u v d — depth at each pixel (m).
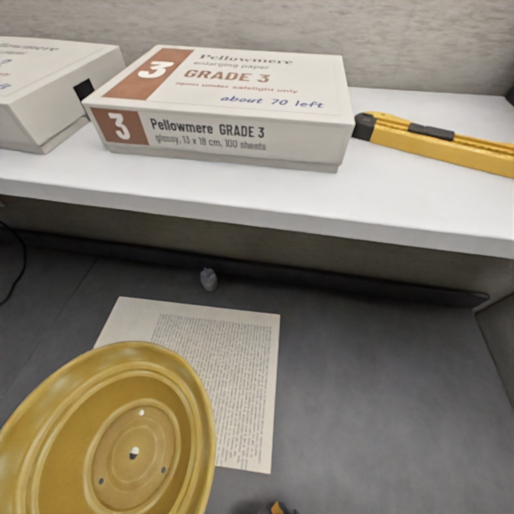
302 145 0.181
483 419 0.489
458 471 0.442
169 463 0.439
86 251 0.712
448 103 0.279
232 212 0.180
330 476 0.435
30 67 0.218
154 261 0.695
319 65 0.232
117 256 0.706
